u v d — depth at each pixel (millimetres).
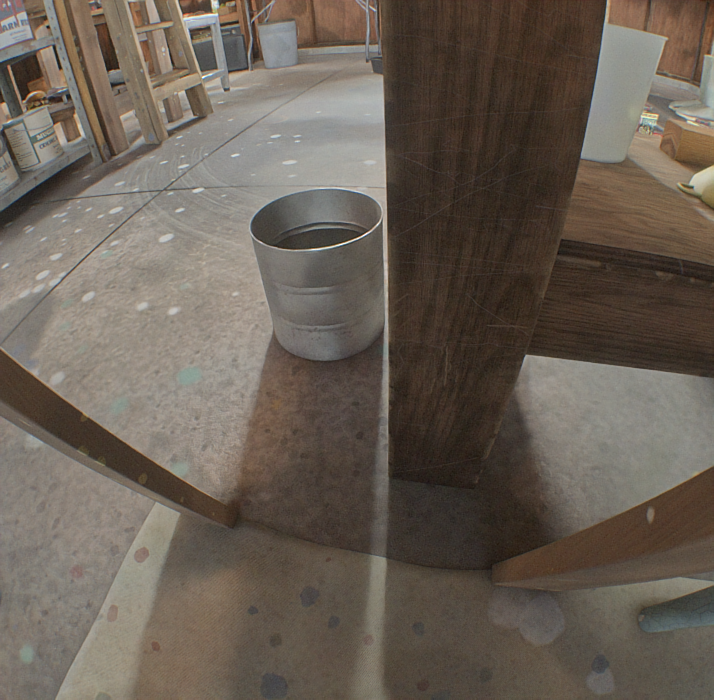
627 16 2432
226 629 302
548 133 150
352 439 439
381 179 920
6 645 268
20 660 260
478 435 315
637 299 235
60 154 1150
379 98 1590
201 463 425
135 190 1033
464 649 282
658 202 262
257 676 274
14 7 754
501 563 297
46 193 1173
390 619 305
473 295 221
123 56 1137
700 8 2115
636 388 455
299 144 1161
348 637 296
